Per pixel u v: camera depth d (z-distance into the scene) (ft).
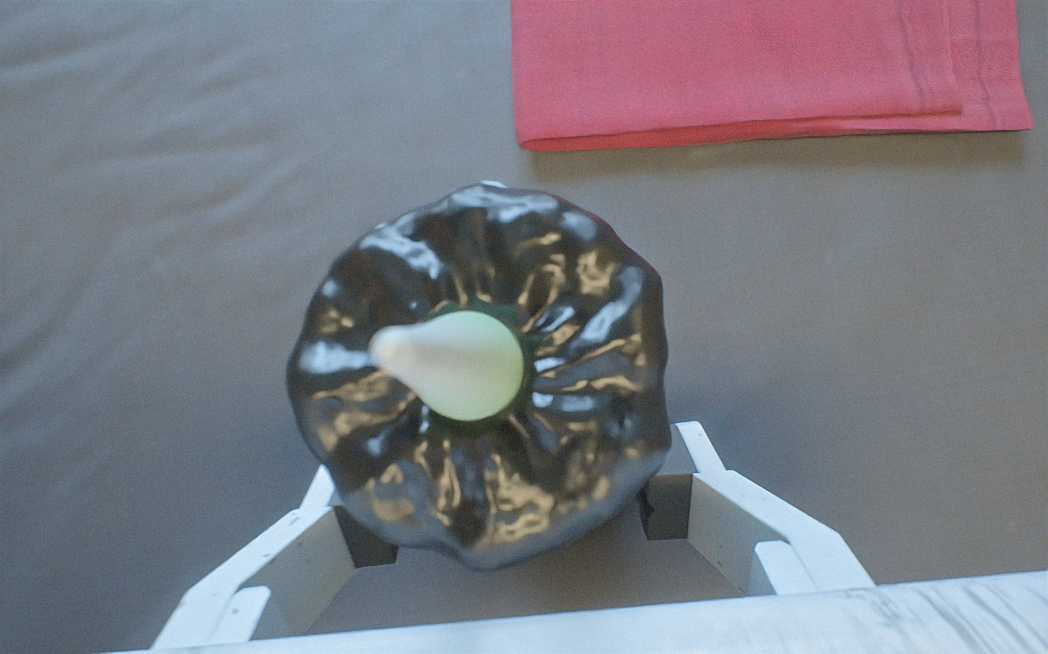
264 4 0.624
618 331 0.213
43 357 0.600
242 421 0.564
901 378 0.495
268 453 0.556
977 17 0.521
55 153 0.631
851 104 0.506
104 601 0.557
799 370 0.507
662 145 0.543
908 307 0.502
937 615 0.190
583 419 0.212
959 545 0.473
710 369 0.516
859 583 0.230
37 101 0.643
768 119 0.513
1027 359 0.485
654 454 0.208
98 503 0.571
